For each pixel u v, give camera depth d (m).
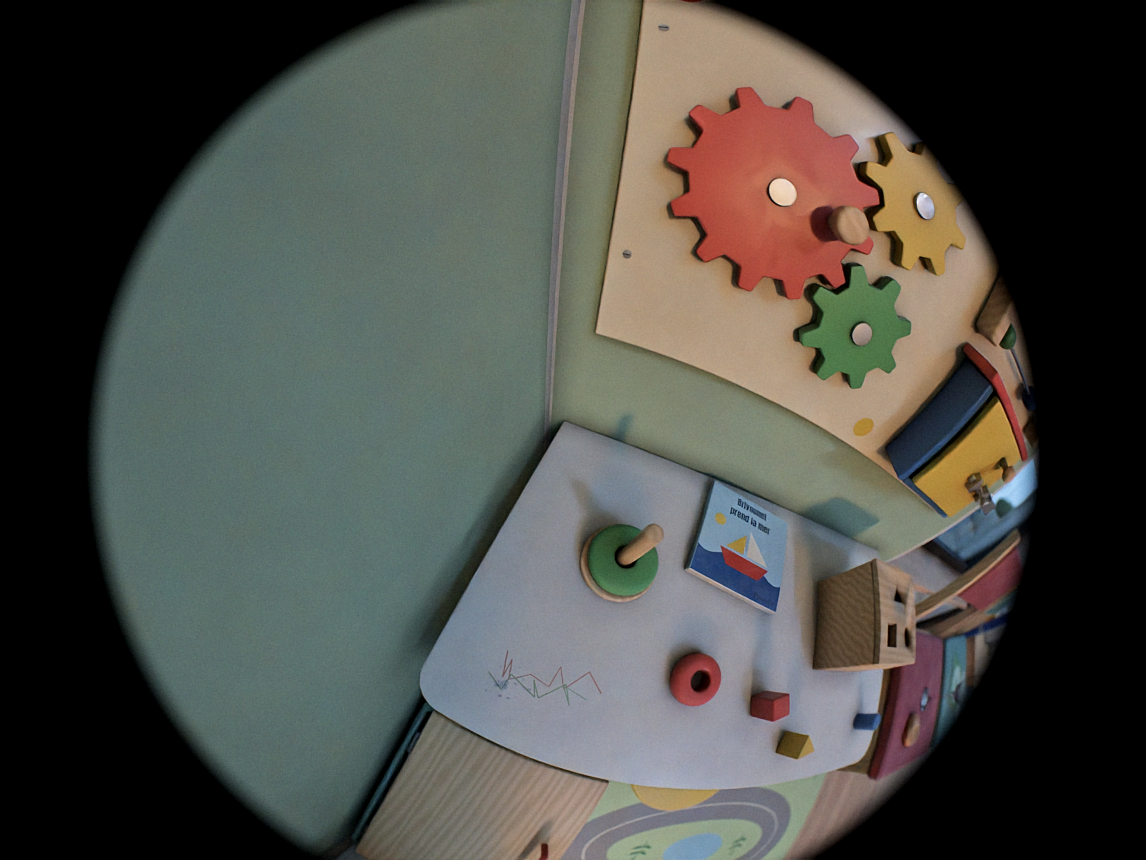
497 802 0.171
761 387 0.241
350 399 0.105
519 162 0.119
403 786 0.157
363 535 0.139
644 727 0.186
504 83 0.057
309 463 0.091
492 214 0.131
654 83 0.066
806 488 0.317
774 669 0.211
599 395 0.377
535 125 0.102
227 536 0.051
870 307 0.109
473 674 0.216
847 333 0.139
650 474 0.391
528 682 0.217
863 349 0.137
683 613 0.269
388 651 0.192
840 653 0.168
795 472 0.309
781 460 0.309
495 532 0.408
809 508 0.340
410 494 0.177
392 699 0.211
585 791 0.194
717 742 0.163
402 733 0.252
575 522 0.337
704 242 0.157
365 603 0.151
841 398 0.192
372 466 0.133
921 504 0.186
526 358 0.282
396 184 0.067
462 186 0.098
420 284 0.115
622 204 0.169
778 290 0.163
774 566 0.289
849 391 0.181
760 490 0.369
